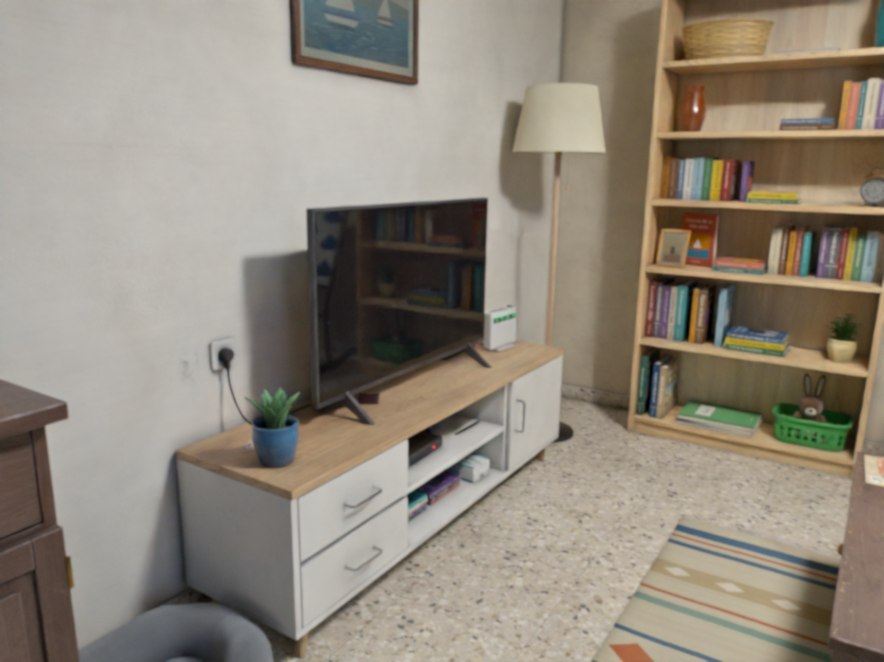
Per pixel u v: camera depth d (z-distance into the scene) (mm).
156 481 1809
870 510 1685
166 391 1797
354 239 1994
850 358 2878
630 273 3523
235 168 1885
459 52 2728
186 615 1724
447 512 2302
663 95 3038
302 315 2185
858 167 2891
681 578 2146
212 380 1919
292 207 2084
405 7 2390
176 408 1830
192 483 1816
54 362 1538
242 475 1696
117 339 1659
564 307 3755
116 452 1699
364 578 1909
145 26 1609
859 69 2826
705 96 3159
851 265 2829
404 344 2281
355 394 2277
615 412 3614
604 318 3643
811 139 2964
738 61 2804
